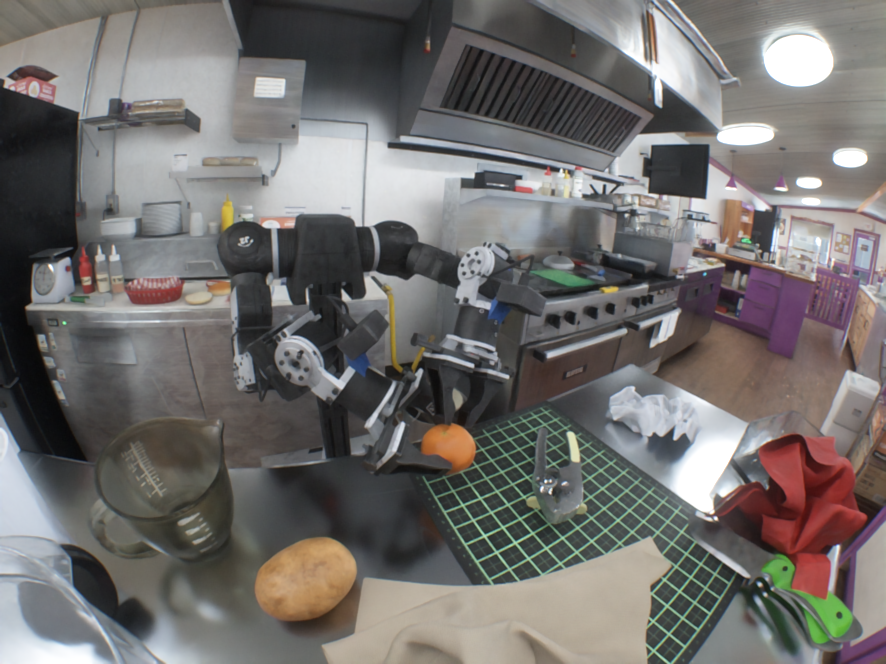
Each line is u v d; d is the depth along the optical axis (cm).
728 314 329.8
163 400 87.1
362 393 30.6
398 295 208.4
